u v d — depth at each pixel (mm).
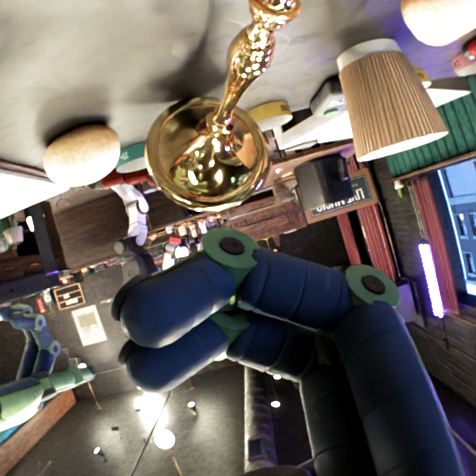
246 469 3458
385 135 353
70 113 327
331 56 381
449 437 64
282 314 95
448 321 3916
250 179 390
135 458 4840
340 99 476
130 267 3400
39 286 1038
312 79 444
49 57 221
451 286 3465
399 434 67
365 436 83
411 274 4734
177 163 371
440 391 4199
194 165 367
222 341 95
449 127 2696
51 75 246
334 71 432
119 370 8021
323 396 94
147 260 3472
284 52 343
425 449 61
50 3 163
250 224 7562
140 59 277
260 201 7295
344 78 382
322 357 100
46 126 333
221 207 380
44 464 4894
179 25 244
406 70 351
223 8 238
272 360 99
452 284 3442
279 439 4495
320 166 2550
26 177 421
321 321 95
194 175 371
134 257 3480
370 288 95
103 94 315
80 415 7067
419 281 4522
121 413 6769
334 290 94
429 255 4013
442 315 3992
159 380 81
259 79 400
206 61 318
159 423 5945
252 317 100
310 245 7910
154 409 6626
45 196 530
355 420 86
